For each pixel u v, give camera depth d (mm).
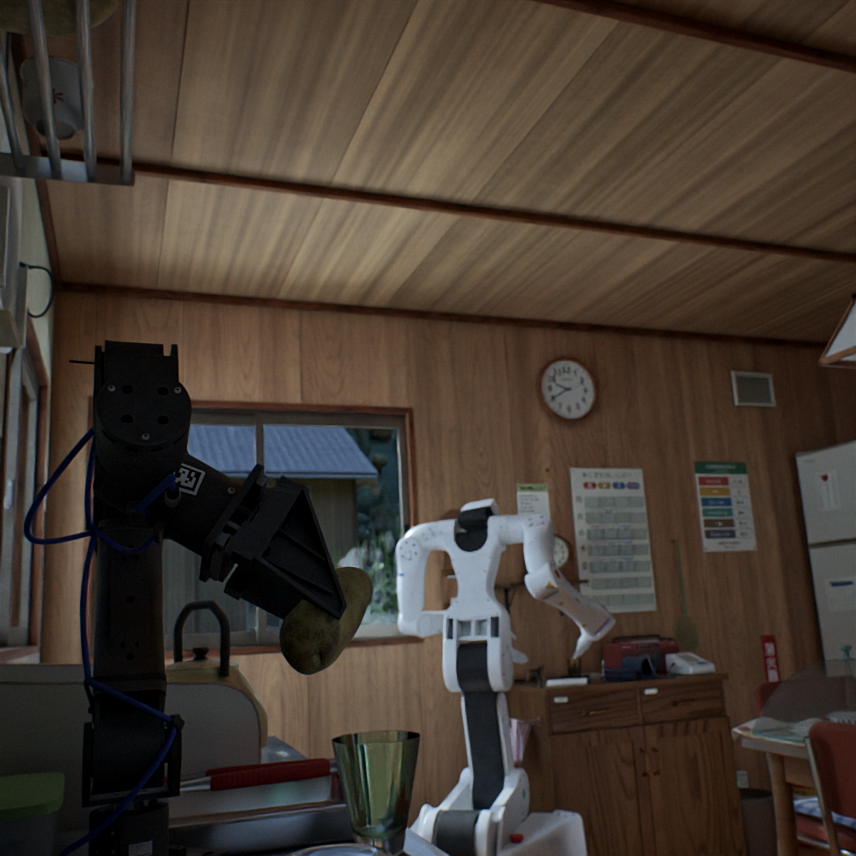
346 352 3445
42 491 678
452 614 2802
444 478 3481
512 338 3729
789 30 1931
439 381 3563
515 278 3286
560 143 2349
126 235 2758
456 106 2153
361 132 2245
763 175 2587
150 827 694
